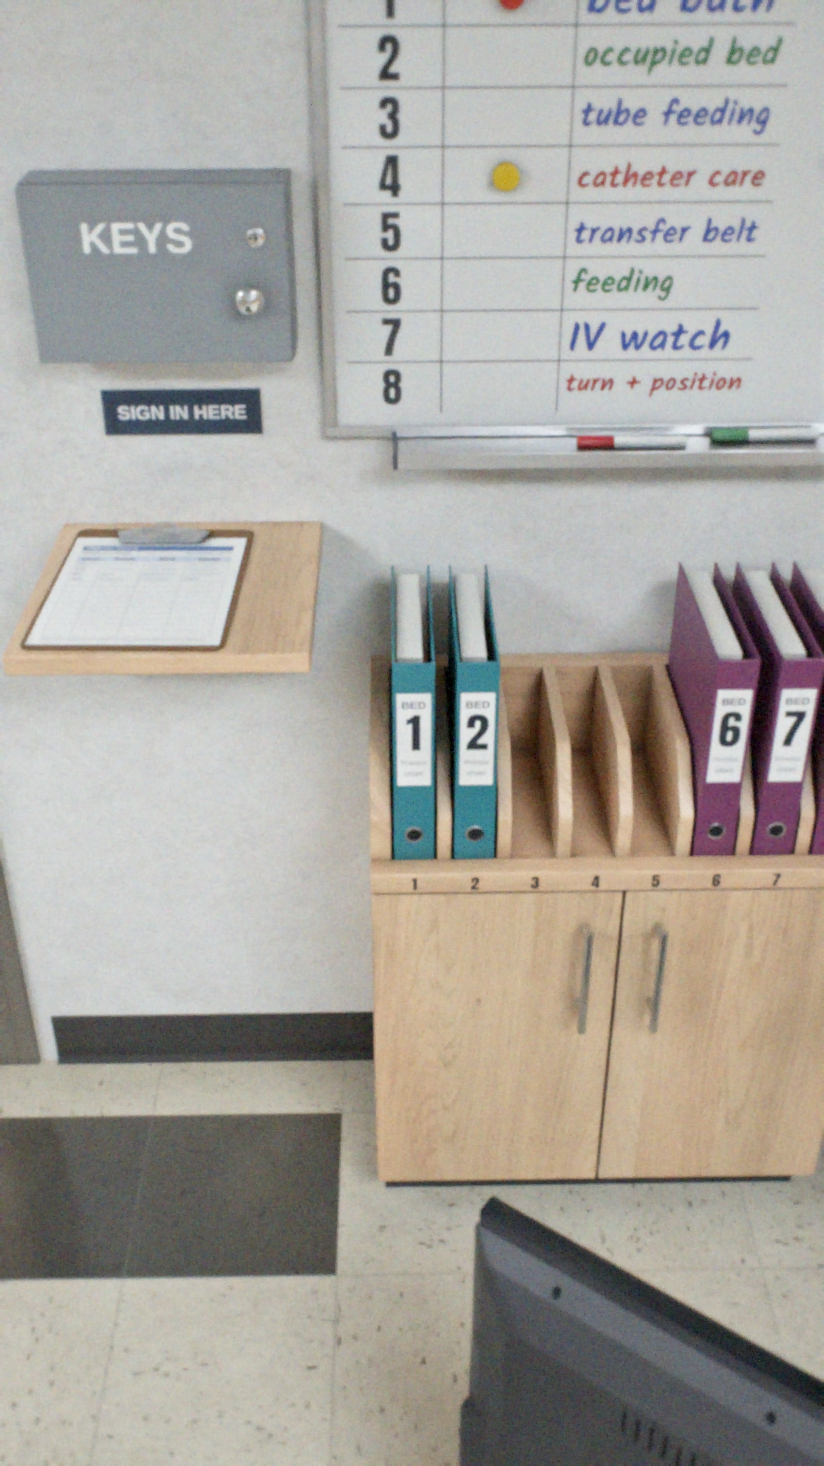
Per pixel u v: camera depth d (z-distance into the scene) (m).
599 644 1.981
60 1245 2.078
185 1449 1.816
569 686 1.967
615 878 1.773
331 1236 2.090
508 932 1.820
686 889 1.792
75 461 1.825
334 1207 2.134
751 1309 1.985
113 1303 1.996
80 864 2.173
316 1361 1.919
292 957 2.280
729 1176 2.161
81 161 1.631
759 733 1.756
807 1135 2.031
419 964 1.847
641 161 1.628
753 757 1.787
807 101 1.596
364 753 2.072
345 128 1.604
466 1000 1.882
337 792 2.109
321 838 2.154
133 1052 2.381
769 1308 1.986
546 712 1.899
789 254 1.686
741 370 1.761
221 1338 1.949
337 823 2.139
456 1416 1.852
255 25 1.559
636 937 1.828
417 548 1.898
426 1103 1.984
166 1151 2.225
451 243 1.673
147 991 2.314
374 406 1.778
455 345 1.738
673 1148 2.041
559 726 1.815
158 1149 2.228
